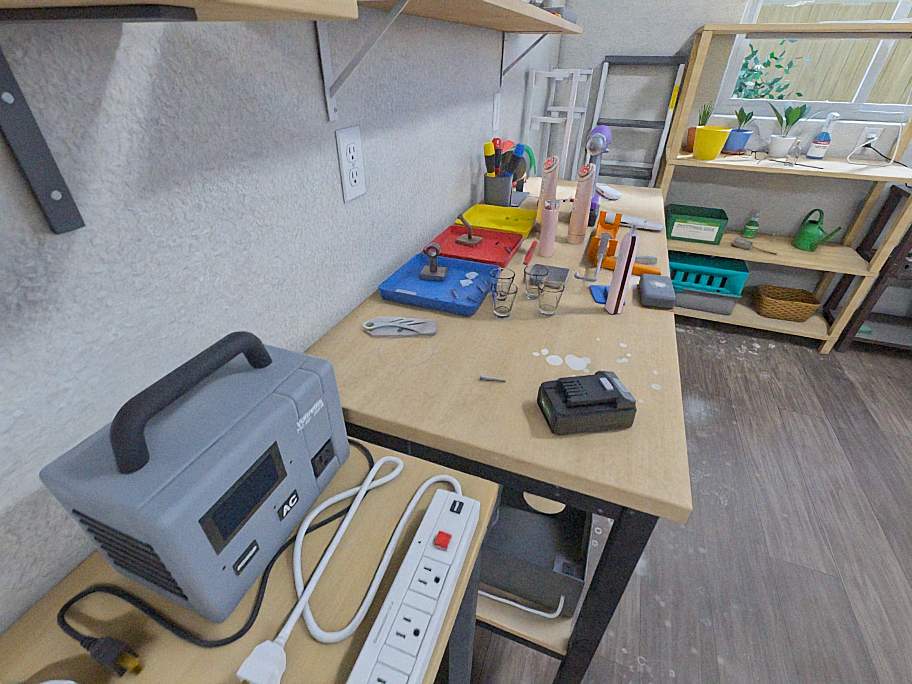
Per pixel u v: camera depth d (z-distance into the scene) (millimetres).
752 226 2223
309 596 405
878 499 1451
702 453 1612
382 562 438
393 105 825
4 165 326
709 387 1935
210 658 373
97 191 387
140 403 336
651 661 1055
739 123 2018
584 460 534
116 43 377
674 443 559
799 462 1581
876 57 1904
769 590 1199
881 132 1949
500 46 1339
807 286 2379
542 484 590
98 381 423
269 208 584
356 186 757
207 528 344
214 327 540
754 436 1687
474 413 602
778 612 1152
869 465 1572
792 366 2073
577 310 849
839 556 1283
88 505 331
